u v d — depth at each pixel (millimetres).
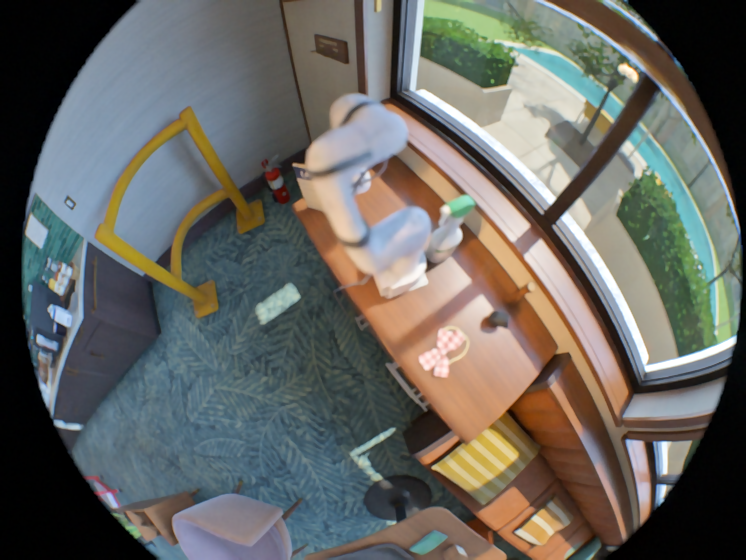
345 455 1173
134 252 742
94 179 562
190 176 1229
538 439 717
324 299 1512
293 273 1568
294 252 1620
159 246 1384
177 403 1184
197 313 1402
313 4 537
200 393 1242
